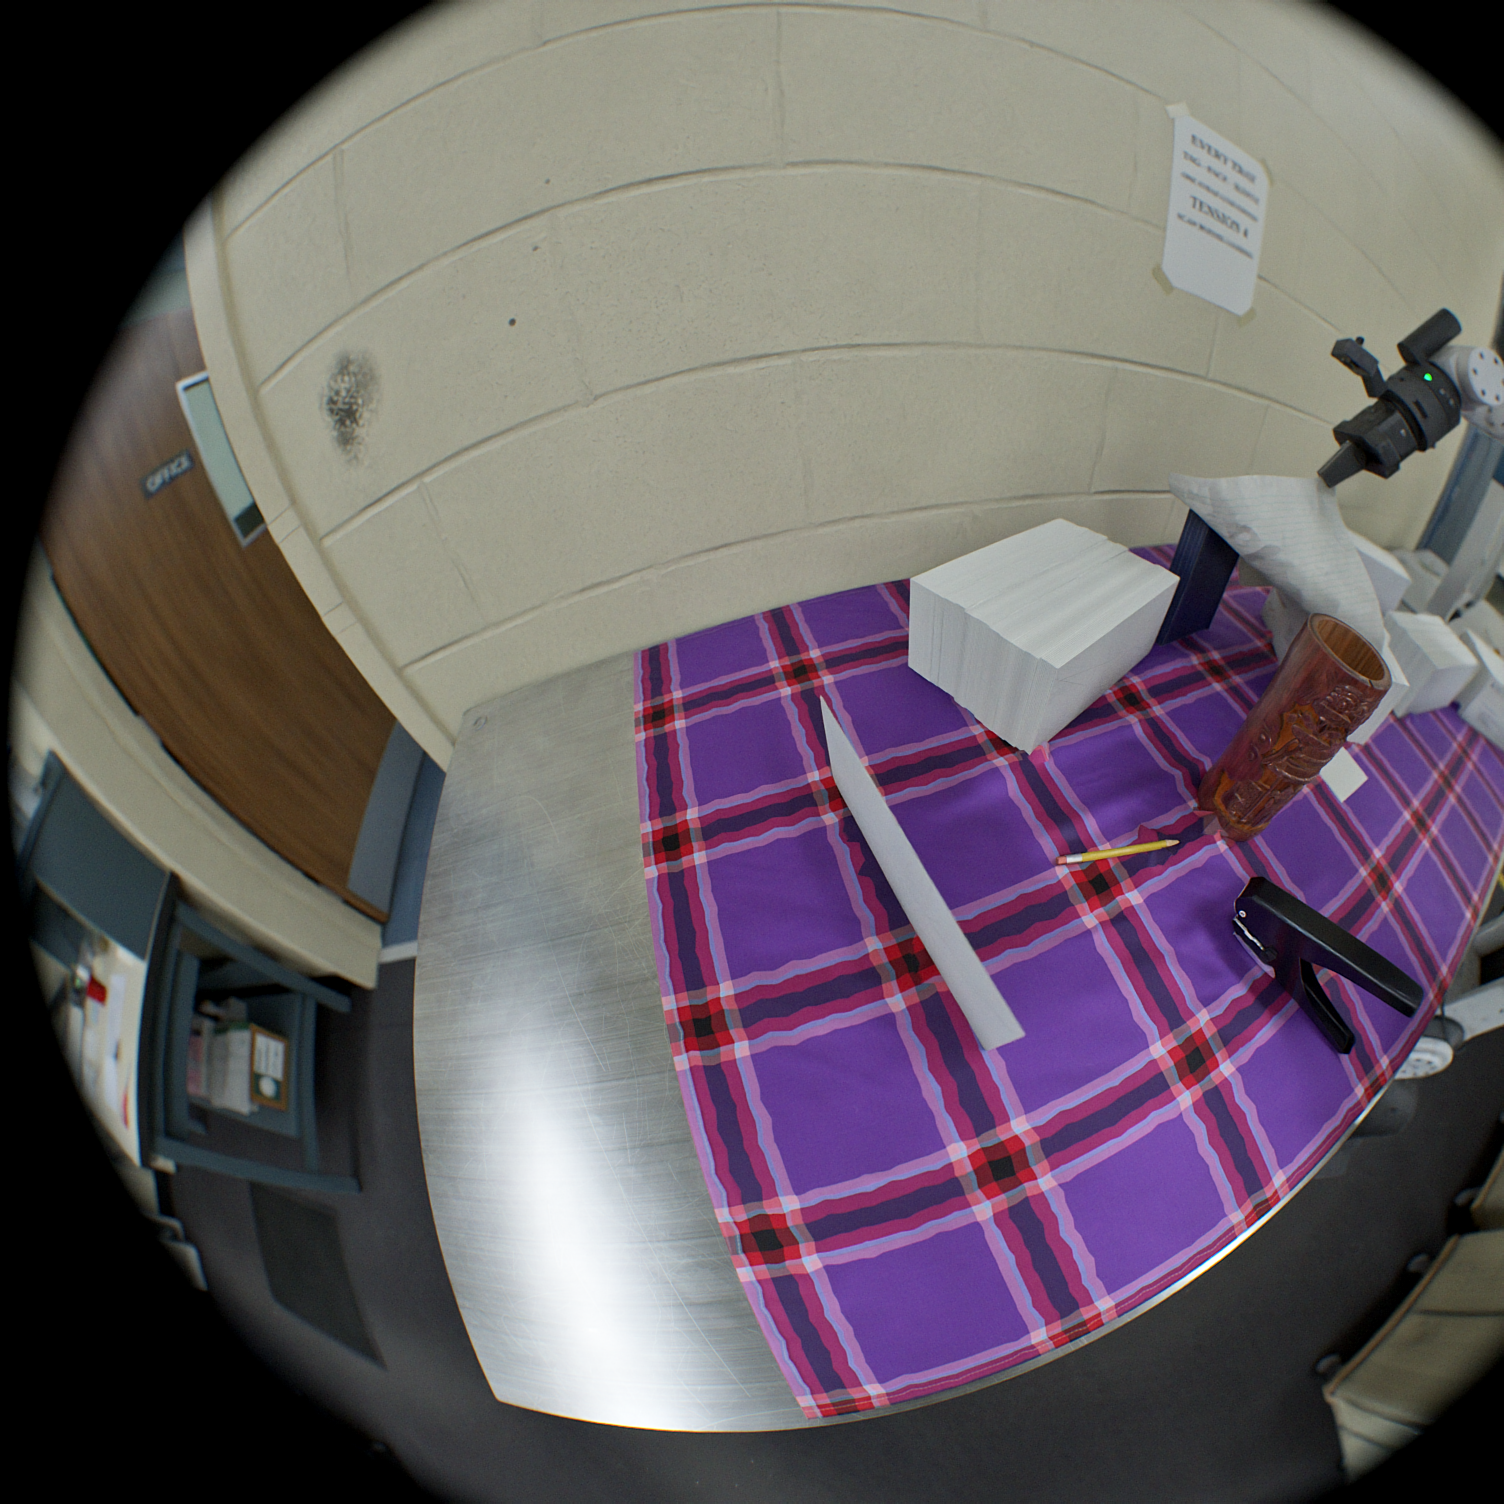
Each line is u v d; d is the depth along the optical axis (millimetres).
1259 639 540
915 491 533
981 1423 318
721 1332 146
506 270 197
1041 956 314
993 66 133
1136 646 457
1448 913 269
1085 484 591
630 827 388
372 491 270
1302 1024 250
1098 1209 198
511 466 340
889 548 584
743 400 391
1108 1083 253
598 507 414
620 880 357
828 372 395
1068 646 356
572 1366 99
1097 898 339
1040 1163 224
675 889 352
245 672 563
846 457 475
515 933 321
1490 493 380
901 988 305
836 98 160
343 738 1009
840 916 339
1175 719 450
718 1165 227
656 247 243
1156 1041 266
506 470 340
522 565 419
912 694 477
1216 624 558
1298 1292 358
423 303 175
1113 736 434
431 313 187
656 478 418
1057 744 428
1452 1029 259
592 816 395
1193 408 521
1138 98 144
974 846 372
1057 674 346
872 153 217
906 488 527
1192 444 573
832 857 369
